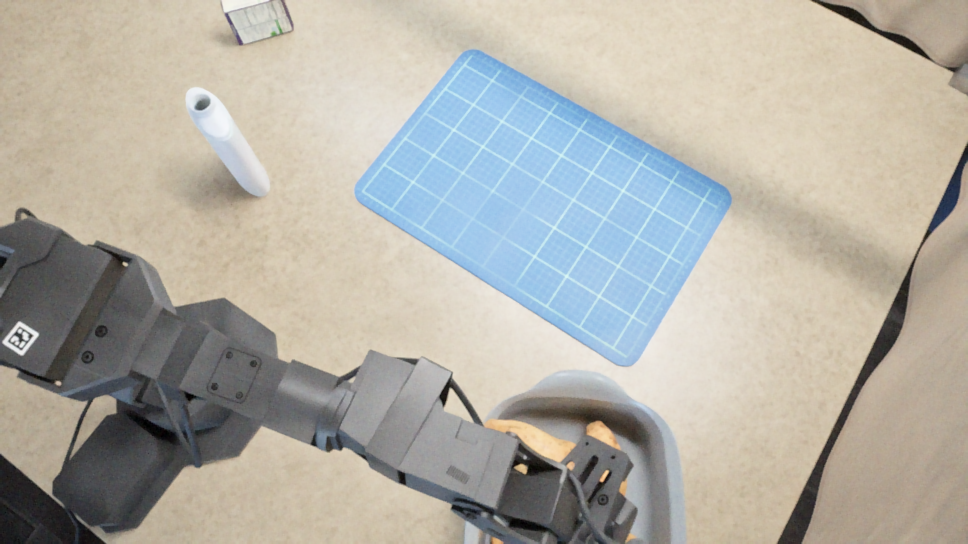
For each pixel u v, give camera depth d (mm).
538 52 1037
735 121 996
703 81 1019
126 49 1042
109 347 439
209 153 980
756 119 997
